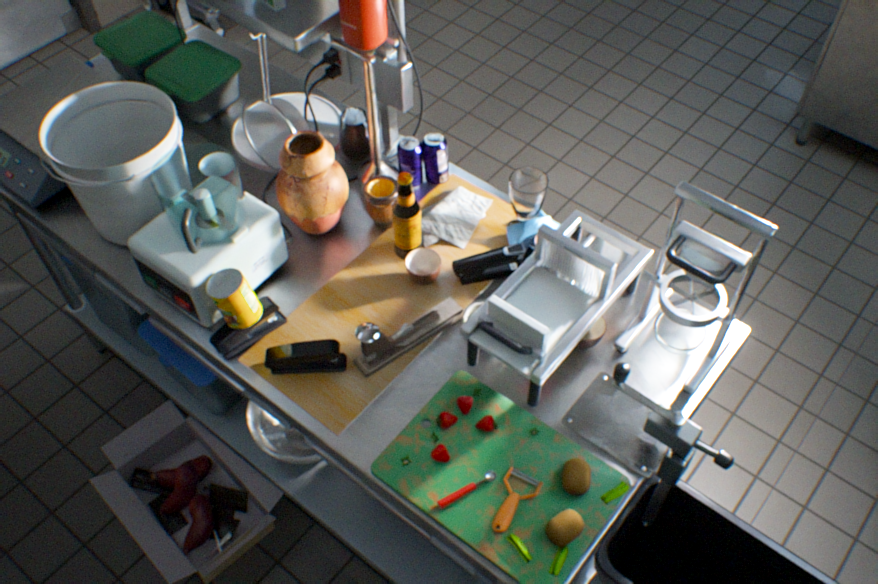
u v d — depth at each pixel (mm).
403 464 1539
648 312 1705
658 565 2099
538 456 1551
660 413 1491
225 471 2525
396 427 1602
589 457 1550
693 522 1879
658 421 1498
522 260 1857
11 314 2890
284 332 1735
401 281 1818
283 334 1732
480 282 1815
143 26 2214
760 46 3811
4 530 2416
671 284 1617
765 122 3493
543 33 3875
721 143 3415
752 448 2572
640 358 1698
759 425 2620
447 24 3922
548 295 1655
